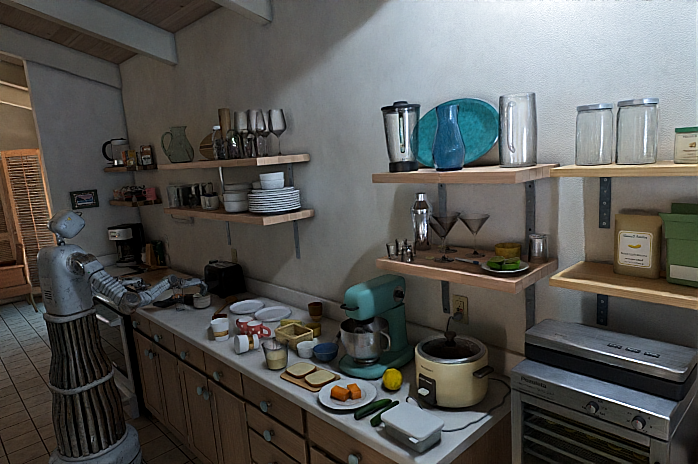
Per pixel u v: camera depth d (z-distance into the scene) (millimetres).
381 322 1974
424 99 1867
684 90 1252
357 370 1851
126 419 3386
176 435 2914
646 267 1296
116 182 4334
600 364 1140
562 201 1539
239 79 2819
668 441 994
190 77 3268
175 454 2939
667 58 1267
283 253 2799
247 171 2935
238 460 2309
